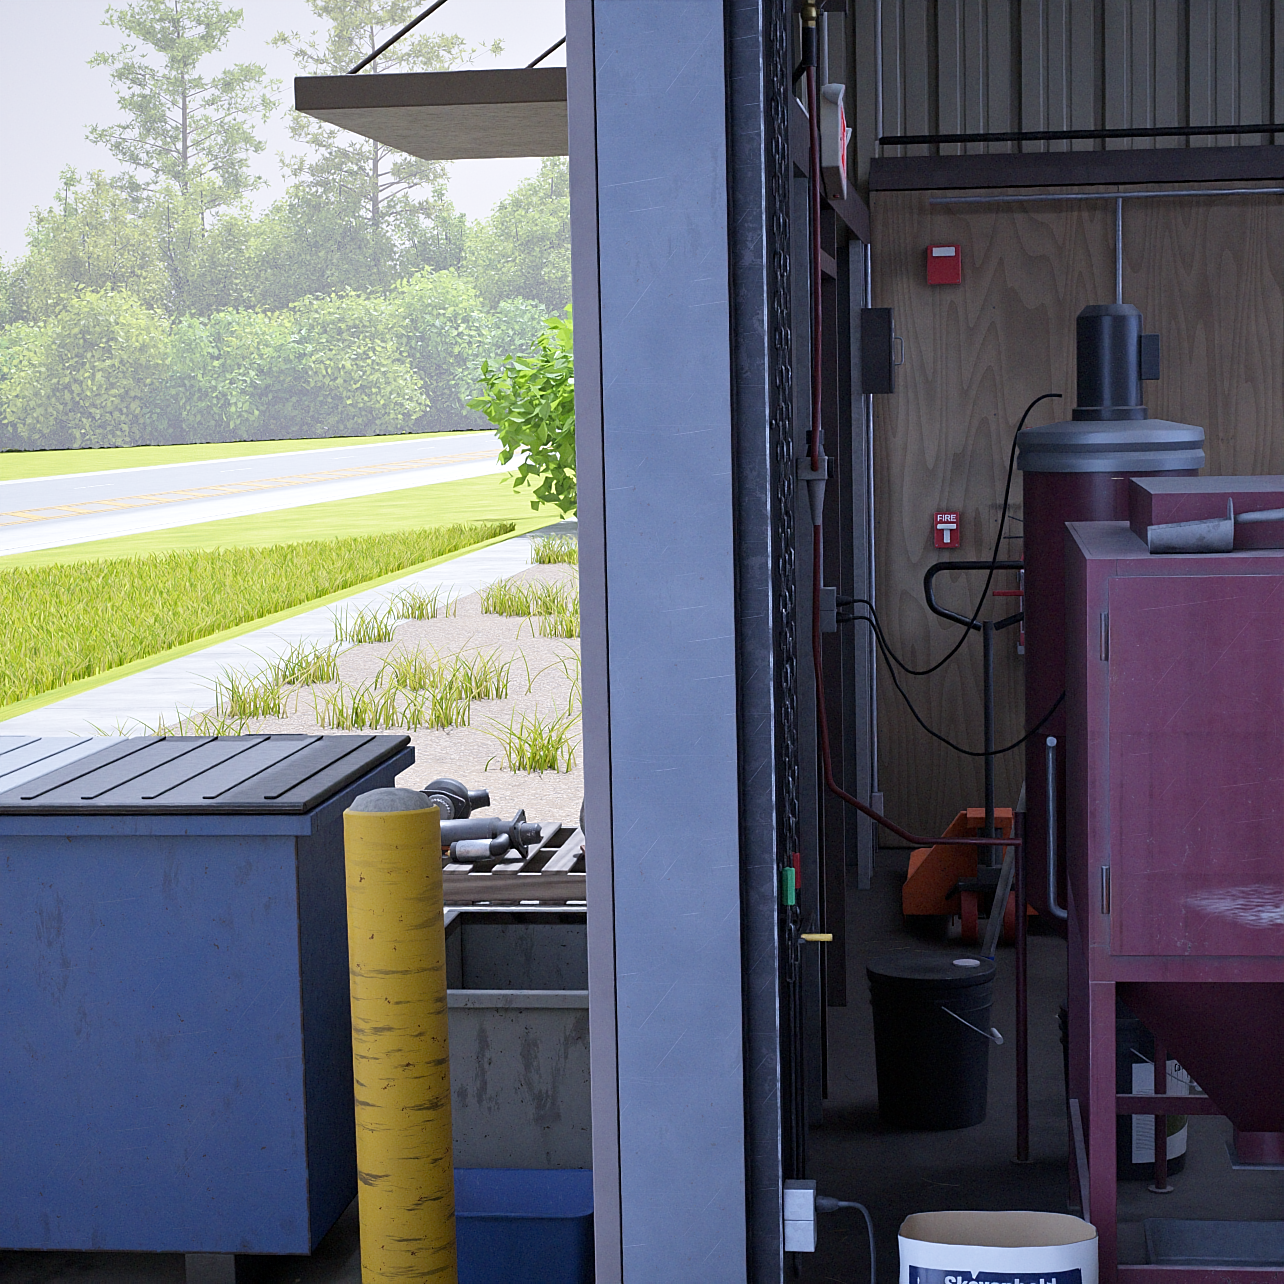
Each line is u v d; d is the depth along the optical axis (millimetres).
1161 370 9947
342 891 5518
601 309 4251
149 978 5216
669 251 4229
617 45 4207
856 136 10199
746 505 4313
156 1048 5228
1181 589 4546
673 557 4277
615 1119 4381
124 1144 5256
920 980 6380
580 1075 5401
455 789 10081
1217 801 4575
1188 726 4568
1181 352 9932
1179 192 9821
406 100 6370
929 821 10216
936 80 10158
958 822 8585
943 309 10019
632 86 4211
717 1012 4342
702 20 4188
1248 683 4549
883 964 6554
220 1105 5224
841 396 9772
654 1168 4380
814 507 5798
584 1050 5395
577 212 4242
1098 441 5785
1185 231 9887
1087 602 4583
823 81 7768
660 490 4269
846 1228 5714
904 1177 6067
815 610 5897
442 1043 4746
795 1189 4369
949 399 10049
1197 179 9863
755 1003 4392
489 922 6212
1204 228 9878
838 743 7649
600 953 4356
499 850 9432
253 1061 5207
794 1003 4568
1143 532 4987
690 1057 4355
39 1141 5276
